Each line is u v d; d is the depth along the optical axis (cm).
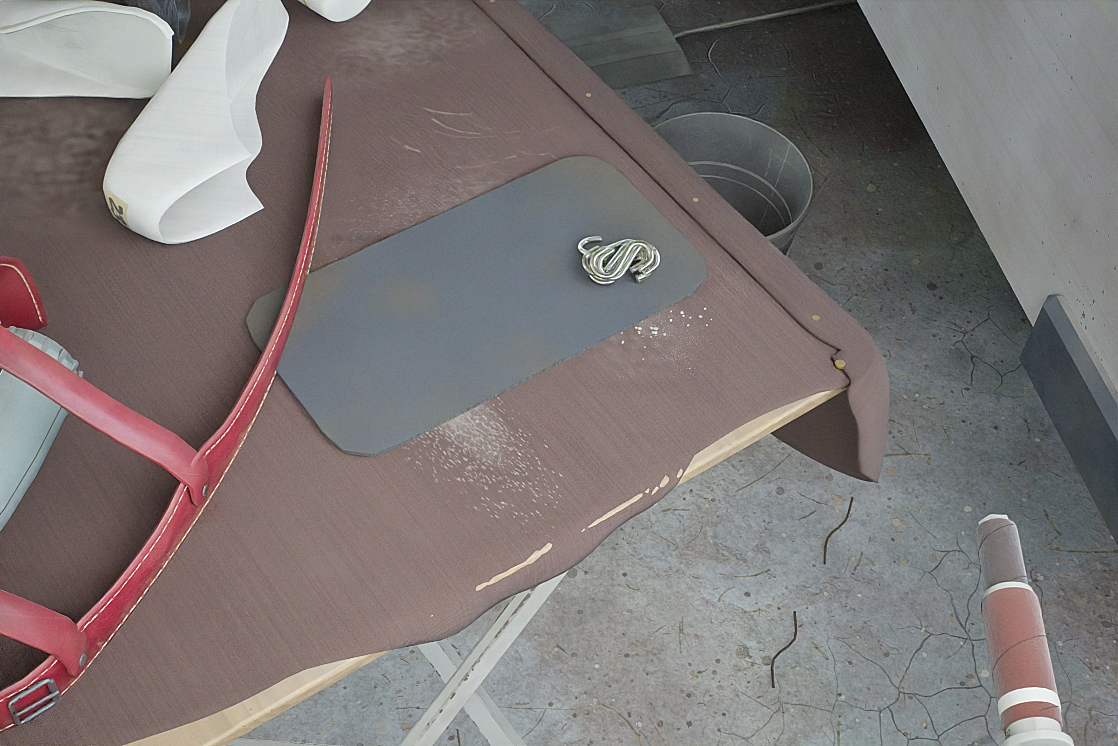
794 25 282.7
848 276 247.0
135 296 123.0
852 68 276.6
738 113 268.0
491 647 132.6
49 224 127.0
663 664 204.3
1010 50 182.0
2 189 129.0
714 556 214.6
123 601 104.6
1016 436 230.1
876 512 220.6
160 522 105.8
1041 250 181.7
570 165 133.7
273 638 106.0
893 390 233.9
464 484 114.2
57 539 109.5
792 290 126.8
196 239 126.7
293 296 120.4
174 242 125.2
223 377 118.8
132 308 122.3
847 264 248.6
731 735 198.9
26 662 103.8
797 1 286.8
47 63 137.0
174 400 117.3
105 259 125.1
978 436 229.7
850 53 279.0
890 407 231.9
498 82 140.3
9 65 136.9
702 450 117.6
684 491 220.8
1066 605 213.4
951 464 226.4
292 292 120.1
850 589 212.8
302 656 105.3
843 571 214.4
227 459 112.9
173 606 106.9
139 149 123.1
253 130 133.9
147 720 101.9
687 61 274.4
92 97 136.0
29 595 106.8
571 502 113.9
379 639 106.4
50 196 128.8
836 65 276.9
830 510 220.3
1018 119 182.5
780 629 208.4
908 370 236.4
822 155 263.0
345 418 116.5
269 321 121.6
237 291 124.0
